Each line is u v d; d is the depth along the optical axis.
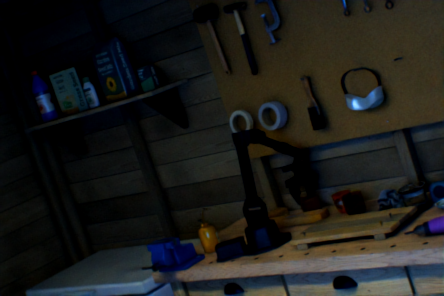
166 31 4.100
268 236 3.383
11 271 4.736
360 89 3.440
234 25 3.743
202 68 4.028
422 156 3.435
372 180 3.627
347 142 3.641
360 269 3.007
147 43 4.204
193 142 4.215
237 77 3.823
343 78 3.424
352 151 3.640
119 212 4.741
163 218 4.453
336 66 3.478
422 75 3.249
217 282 3.489
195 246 3.834
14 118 4.891
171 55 4.128
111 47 4.083
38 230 4.892
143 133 4.421
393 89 3.346
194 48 4.021
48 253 4.915
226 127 4.048
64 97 4.429
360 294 3.042
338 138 3.581
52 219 4.967
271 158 3.933
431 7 3.142
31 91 4.880
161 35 4.128
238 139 3.423
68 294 4.075
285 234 3.470
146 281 3.770
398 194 3.435
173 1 4.013
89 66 4.524
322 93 3.562
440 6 3.118
